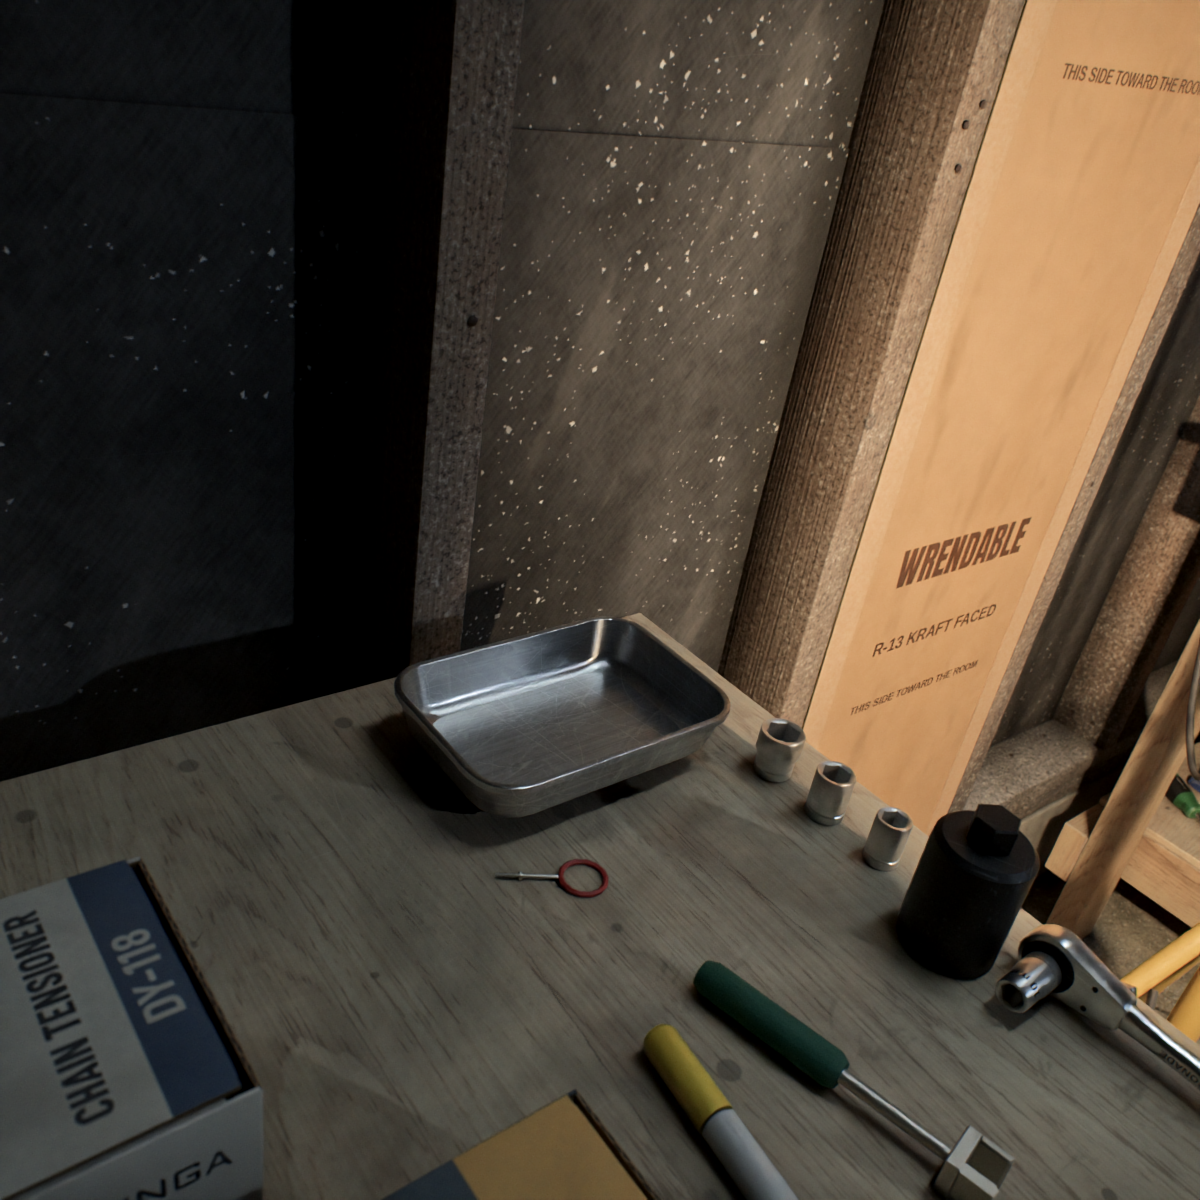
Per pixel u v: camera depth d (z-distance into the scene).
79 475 0.614
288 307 0.638
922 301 0.852
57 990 0.322
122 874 0.363
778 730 0.615
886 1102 0.428
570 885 0.518
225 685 0.743
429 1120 0.405
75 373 0.586
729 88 0.753
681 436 0.894
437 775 0.572
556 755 0.584
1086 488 1.189
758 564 1.018
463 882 0.510
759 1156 0.396
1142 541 1.557
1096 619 1.636
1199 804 1.630
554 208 0.713
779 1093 0.437
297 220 0.617
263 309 0.630
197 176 0.574
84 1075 0.300
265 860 0.503
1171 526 1.521
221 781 0.544
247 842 0.511
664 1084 0.433
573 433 0.820
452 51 0.531
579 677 0.651
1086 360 1.055
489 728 0.595
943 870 0.485
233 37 0.554
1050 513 1.170
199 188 0.578
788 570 0.990
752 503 0.995
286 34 0.568
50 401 0.585
